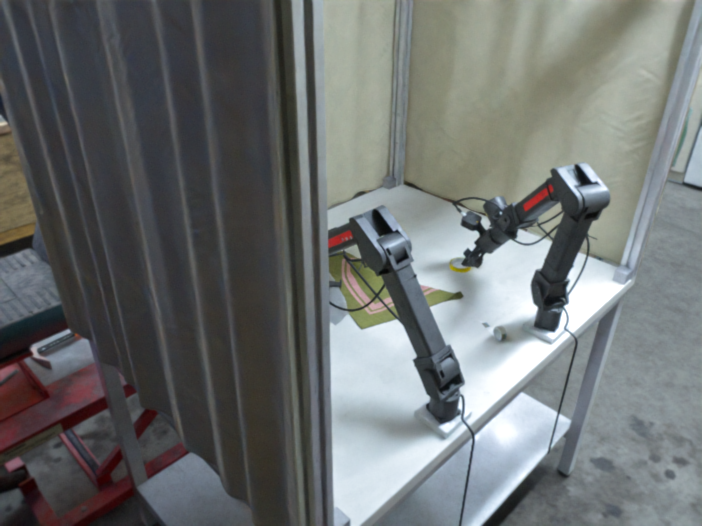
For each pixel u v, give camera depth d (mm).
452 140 2045
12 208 3129
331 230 1263
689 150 4243
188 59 653
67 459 2236
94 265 1218
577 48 1634
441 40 1931
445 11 1879
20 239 3667
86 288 1270
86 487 2130
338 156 2042
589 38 1597
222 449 1019
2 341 1630
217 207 714
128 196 947
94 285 1253
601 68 1597
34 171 1224
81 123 928
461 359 1411
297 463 885
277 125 568
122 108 814
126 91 782
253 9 549
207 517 1768
